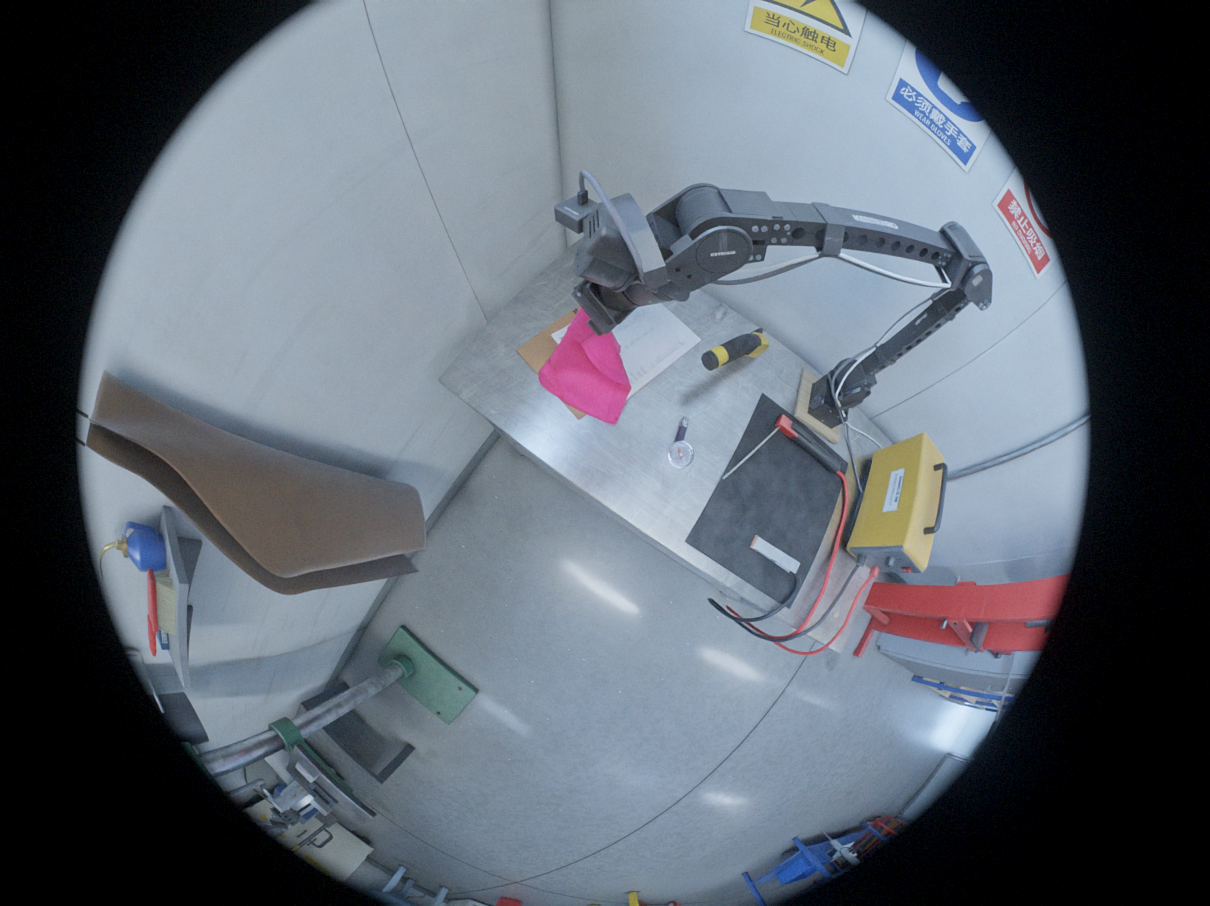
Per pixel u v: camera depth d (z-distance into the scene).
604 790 0.851
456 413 0.996
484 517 1.315
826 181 0.303
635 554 1.260
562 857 0.580
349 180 0.273
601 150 0.535
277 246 0.238
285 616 0.553
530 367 0.677
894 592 0.699
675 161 0.471
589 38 0.248
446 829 0.634
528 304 0.732
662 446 0.619
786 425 0.594
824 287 0.492
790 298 0.586
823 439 0.615
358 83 0.141
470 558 1.260
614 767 0.912
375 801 0.643
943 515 0.557
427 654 1.074
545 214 0.741
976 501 0.386
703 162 0.437
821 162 0.278
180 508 0.138
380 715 0.959
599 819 0.756
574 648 1.137
